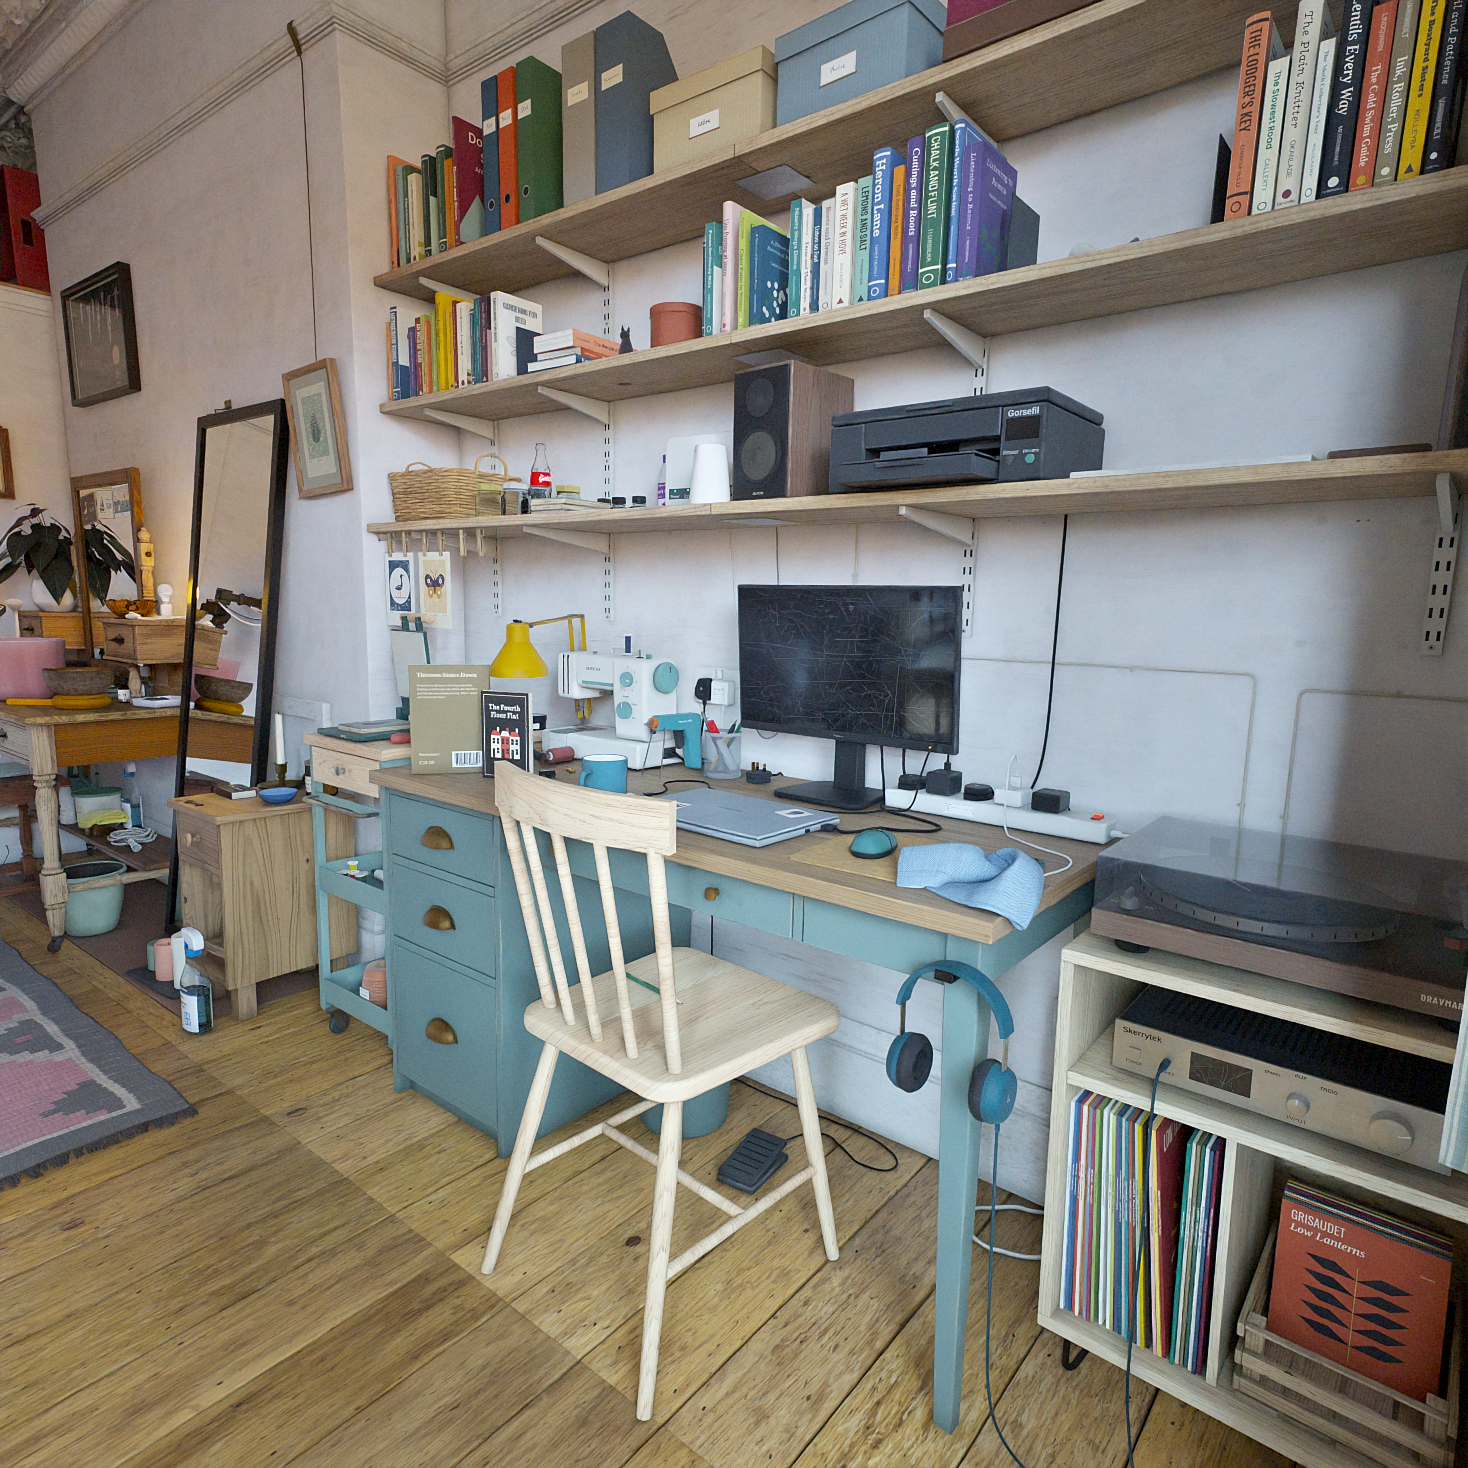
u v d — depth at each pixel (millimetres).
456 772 1973
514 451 2533
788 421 1663
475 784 1862
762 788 1882
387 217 2449
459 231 2208
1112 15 1276
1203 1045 1195
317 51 2369
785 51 1613
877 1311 1486
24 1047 2273
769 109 1681
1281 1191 1482
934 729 1662
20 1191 1754
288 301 2592
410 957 2005
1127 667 1573
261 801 2472
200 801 2459
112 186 3228
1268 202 1195
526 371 2217
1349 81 1128
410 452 2565
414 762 1947
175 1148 1886
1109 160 1522
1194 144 1445
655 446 2206
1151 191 1488
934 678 1644
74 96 3336
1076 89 1452
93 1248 1606
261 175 2607
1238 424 1442
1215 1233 1234
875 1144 1934
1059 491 1326
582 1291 1515
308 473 2588
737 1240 1639
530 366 2082
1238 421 1442
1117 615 1581
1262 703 1459
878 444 1515
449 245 2237
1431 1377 1200
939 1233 1246
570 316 2342
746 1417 1293
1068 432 1413
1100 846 1484
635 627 2310
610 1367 1370
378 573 2529
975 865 1242
